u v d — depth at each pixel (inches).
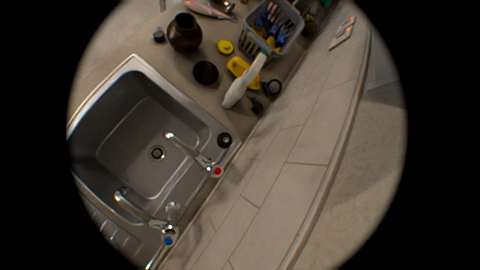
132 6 53.65
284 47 24.95
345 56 14.32
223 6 26.17
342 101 10.43
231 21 26.18
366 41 12.28
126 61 19.15
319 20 35.92
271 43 25.50
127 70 19.11
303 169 9.43
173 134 13.96
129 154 25.54
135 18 53.62
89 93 17.06
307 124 12.52
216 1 24.90
